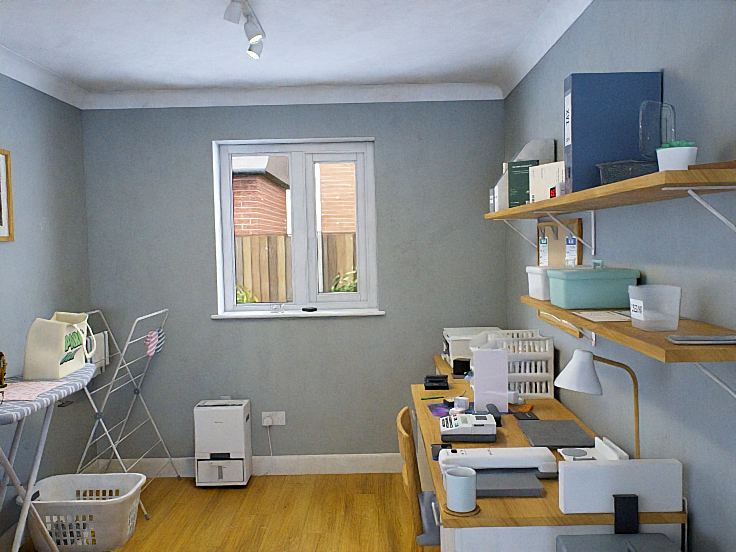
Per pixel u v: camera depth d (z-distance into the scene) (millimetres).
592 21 2411
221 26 2857
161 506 3712
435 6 2673
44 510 3131
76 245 3964
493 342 2935
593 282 1982
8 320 3215
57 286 3716
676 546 1565
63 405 2673
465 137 4074
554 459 1972
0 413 2308
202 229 4111
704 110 1612
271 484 4012
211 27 2868
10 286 3239
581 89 1830
